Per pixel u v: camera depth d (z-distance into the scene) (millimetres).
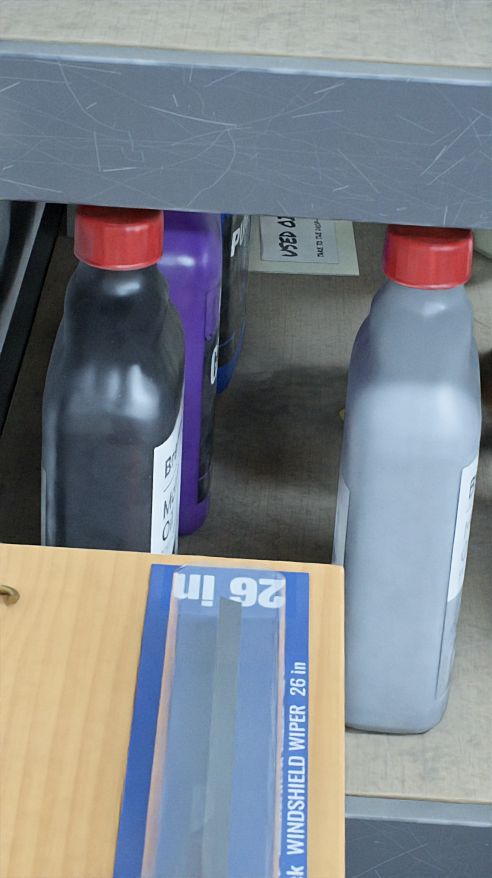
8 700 739
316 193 774
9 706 736
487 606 1056
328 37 779
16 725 727
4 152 771
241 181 773
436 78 752
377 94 754
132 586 804
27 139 768
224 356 1212
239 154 767
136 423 886
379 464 890
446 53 771
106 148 768
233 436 1190
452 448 886
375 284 1369
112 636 775
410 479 891
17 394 1219
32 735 723
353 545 915
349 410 906
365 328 940
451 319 897
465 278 896
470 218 776
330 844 682
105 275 895
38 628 777
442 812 919
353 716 955
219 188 774
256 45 768
